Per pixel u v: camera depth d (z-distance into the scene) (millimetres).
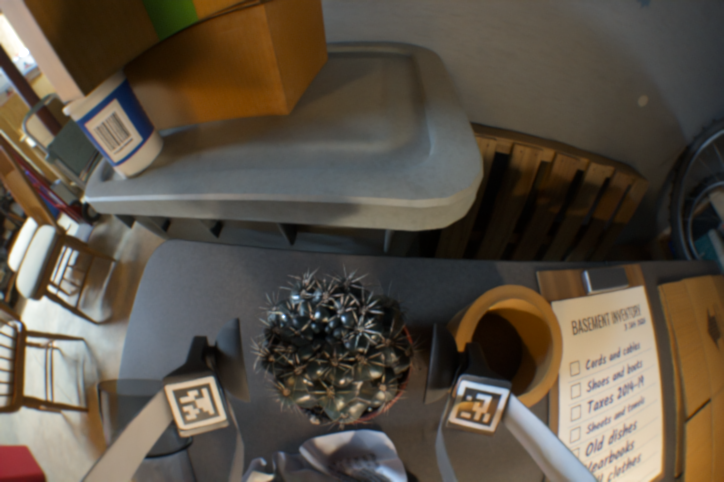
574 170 471
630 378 132
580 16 233
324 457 143
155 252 248
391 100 278
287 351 97
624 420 109
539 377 132
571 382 150
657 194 553
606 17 203
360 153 231
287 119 269
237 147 247
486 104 500
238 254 244
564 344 172
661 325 153
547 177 510
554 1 233
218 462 133
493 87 455
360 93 293
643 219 712
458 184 193
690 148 301
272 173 207
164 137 288
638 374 130
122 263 1015
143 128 225
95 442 455
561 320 185
